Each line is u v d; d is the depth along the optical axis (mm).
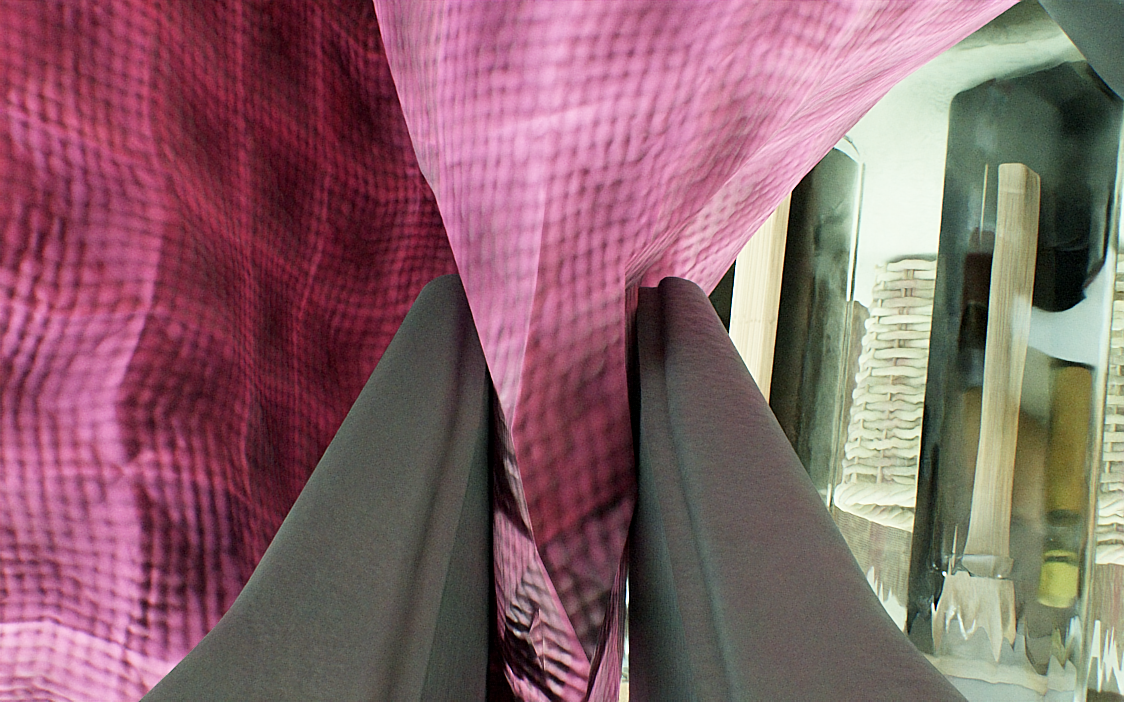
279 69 104
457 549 73
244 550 90
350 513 72
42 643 87
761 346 432
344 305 104
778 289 436
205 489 89
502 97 79
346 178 106
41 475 86
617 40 77
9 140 86
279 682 63
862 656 64
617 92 78
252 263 97
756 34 80
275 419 97
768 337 433
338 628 66
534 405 80
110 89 90
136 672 88
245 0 102
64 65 89
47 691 88
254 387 94
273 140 102
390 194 109
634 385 90
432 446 77
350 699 62
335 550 70
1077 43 395
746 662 64
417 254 108
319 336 102
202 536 89
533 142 78
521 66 79
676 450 77
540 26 78
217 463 90
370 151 108
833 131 100
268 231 100
